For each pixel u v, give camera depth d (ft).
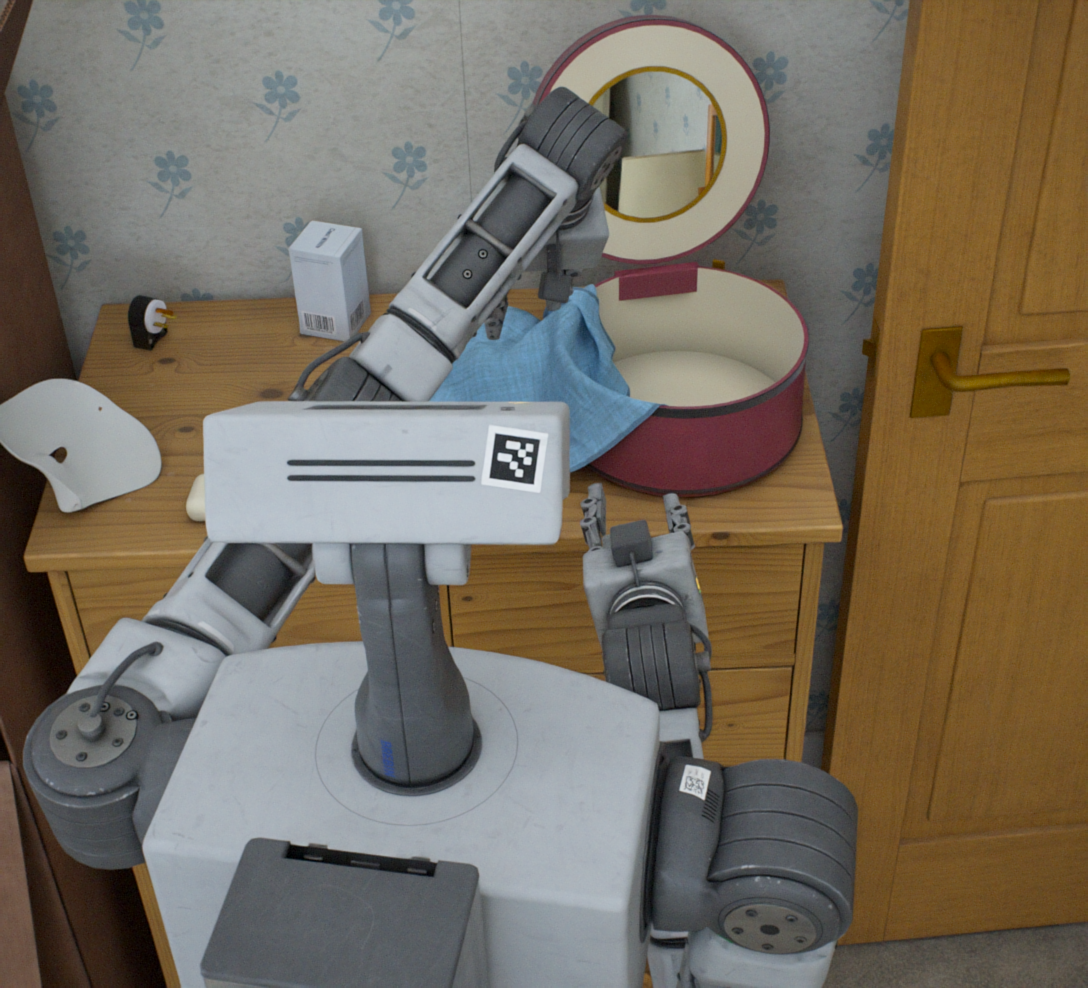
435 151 6.240
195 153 6.225
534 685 3.577
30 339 6.013
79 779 3.620
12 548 5.728
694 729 4.321
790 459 5.705
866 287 6.656
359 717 3.333
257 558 4.098
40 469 5.476
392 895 3.007
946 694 6.808
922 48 4.959
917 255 5.417
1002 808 7.268
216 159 6.243
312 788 3.383
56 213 6.374
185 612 3.919
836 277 6.624
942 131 5.140
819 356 6.863
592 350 5.878
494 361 5.865
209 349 6.297
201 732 3.506
